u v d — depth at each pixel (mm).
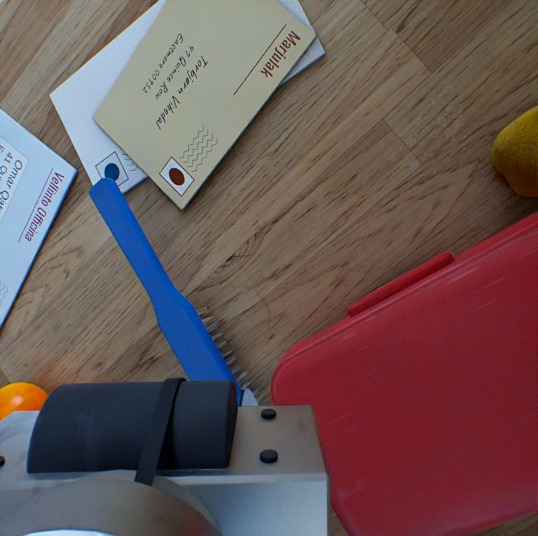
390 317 248
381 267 319
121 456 141
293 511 137
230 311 361
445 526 249
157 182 362
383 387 252
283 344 349
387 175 311
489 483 239
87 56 379
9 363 445
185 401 152
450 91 293
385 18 301
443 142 297
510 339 228
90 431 144
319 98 320
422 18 294
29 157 406
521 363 228
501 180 269
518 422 231
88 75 377
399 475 254
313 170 327
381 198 314
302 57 318
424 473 249
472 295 232
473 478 241
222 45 333
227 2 328
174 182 358
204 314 368
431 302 240
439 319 238
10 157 413
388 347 249
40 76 397
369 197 316
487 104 287
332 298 332
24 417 181
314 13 315
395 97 304
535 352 225
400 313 246
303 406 188
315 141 324
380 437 255
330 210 326
